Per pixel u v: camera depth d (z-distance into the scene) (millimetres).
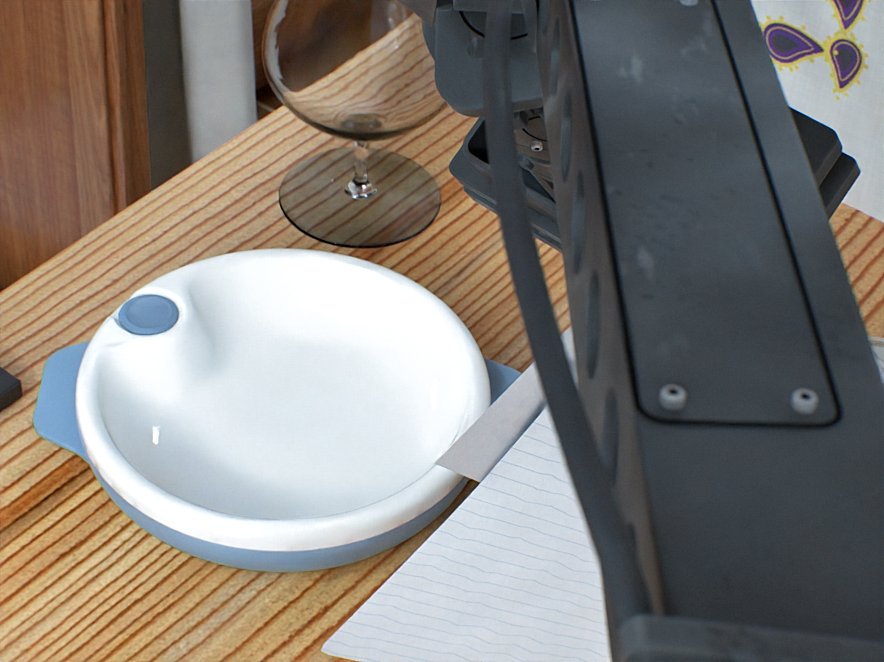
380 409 945
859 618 196
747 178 270
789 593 198
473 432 648
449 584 737
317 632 861
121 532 899
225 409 939
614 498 203
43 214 1918
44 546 889
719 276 248
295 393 950
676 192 266
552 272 1058
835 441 221
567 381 218
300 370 963
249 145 1130
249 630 860
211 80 1824
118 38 1681
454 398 933
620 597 191
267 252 981
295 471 911
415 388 954
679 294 244
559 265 1063
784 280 249
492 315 1029
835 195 563
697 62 300
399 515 858
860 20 1046
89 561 884
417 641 763
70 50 1725
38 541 891
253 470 910
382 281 973
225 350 969
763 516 209
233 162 1117
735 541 205
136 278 1035
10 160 1905
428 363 958
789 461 217
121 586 874
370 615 743
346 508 894
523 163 528
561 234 312
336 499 899
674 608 196
